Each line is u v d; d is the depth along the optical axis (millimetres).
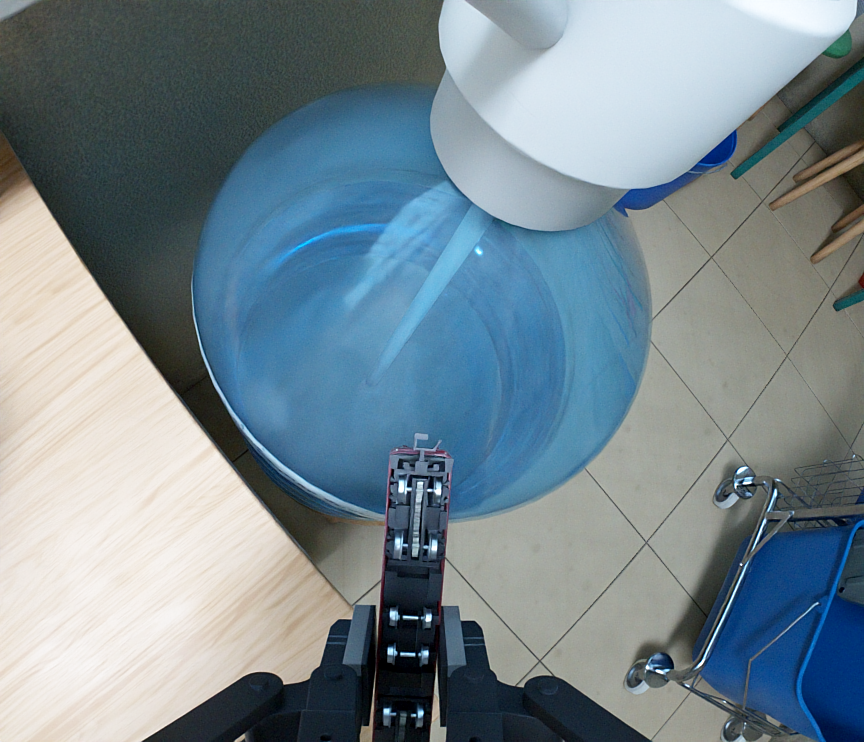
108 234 465
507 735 130
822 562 826
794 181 1575
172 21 320
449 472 161
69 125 329
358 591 994
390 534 163
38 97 290
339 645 160
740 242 1436
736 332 1350
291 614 239
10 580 212
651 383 1248
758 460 1270
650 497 1177
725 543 1193
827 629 996
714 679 926
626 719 1038
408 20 511
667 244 1364
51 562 219
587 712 121
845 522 853
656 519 1167
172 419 248
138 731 208
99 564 224
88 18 270
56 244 254
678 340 1297
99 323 251
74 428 236
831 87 1392
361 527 1026
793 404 1342
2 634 204
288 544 247
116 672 213
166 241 550
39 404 234
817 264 1503
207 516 241
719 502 1175
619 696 1048
